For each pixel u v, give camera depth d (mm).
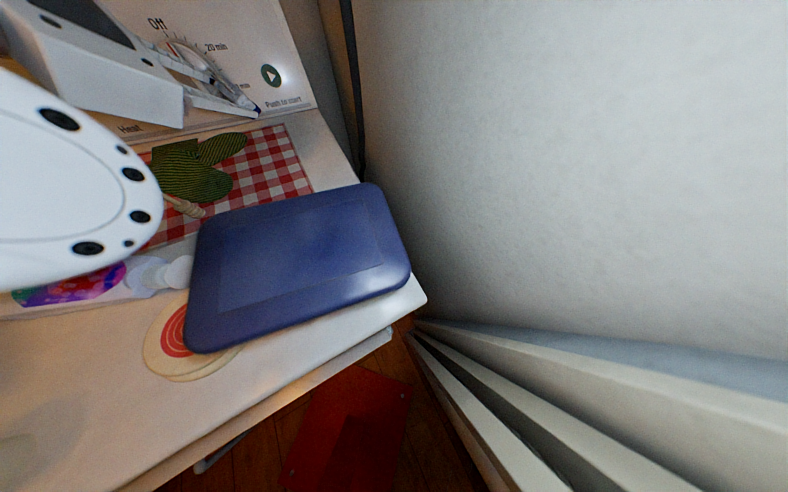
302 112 399
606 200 116
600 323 152
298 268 141
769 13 65
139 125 312
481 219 226
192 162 303
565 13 100
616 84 94
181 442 169
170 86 170
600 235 126
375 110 373
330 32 415
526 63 123
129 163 100
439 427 860
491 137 167
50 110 79
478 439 202
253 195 293
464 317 419
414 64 217
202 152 323
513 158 157
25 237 74
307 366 199
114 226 94
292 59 342
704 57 75
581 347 155
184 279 210
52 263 79
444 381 306
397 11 206
